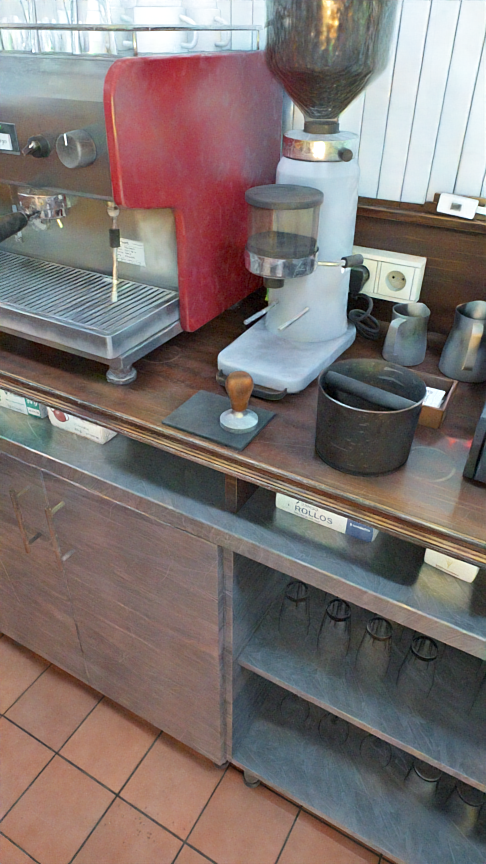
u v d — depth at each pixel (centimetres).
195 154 90.0
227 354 100.3
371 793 130.9
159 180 84.4
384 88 102.4
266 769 134.9
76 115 76.7
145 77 76.1
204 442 86.2
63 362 105.9
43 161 83.2
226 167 98.4
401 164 107.0
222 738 131.7
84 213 105.7
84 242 109.1
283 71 83.7
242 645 118.3
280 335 105.9
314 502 79.5
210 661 115.9
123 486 101.7
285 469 81.0
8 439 113.0
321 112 88.2
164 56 78.5
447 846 122.6
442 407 87.9
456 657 118.9
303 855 134.2
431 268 111.4
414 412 75.4
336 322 104.8
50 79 78.4
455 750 103.6
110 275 109.9
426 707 110.1
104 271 110.2
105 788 145.8
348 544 90.8
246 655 118.9
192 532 97.6
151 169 82.3
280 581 128.7
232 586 103.3
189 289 99.4
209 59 86.2
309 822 139.8
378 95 103.4
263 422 89.4
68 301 98.6
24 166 85.5
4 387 103.7
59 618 142.2
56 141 80.4
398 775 134.1
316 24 77.5
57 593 135.8
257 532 92.8
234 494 93.9
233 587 103.7
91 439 112.7
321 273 98.1
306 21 77.8
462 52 94.3
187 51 94.7
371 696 111.8
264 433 88.0
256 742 140.0
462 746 104.2
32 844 135.6
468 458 77.6
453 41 94.4
